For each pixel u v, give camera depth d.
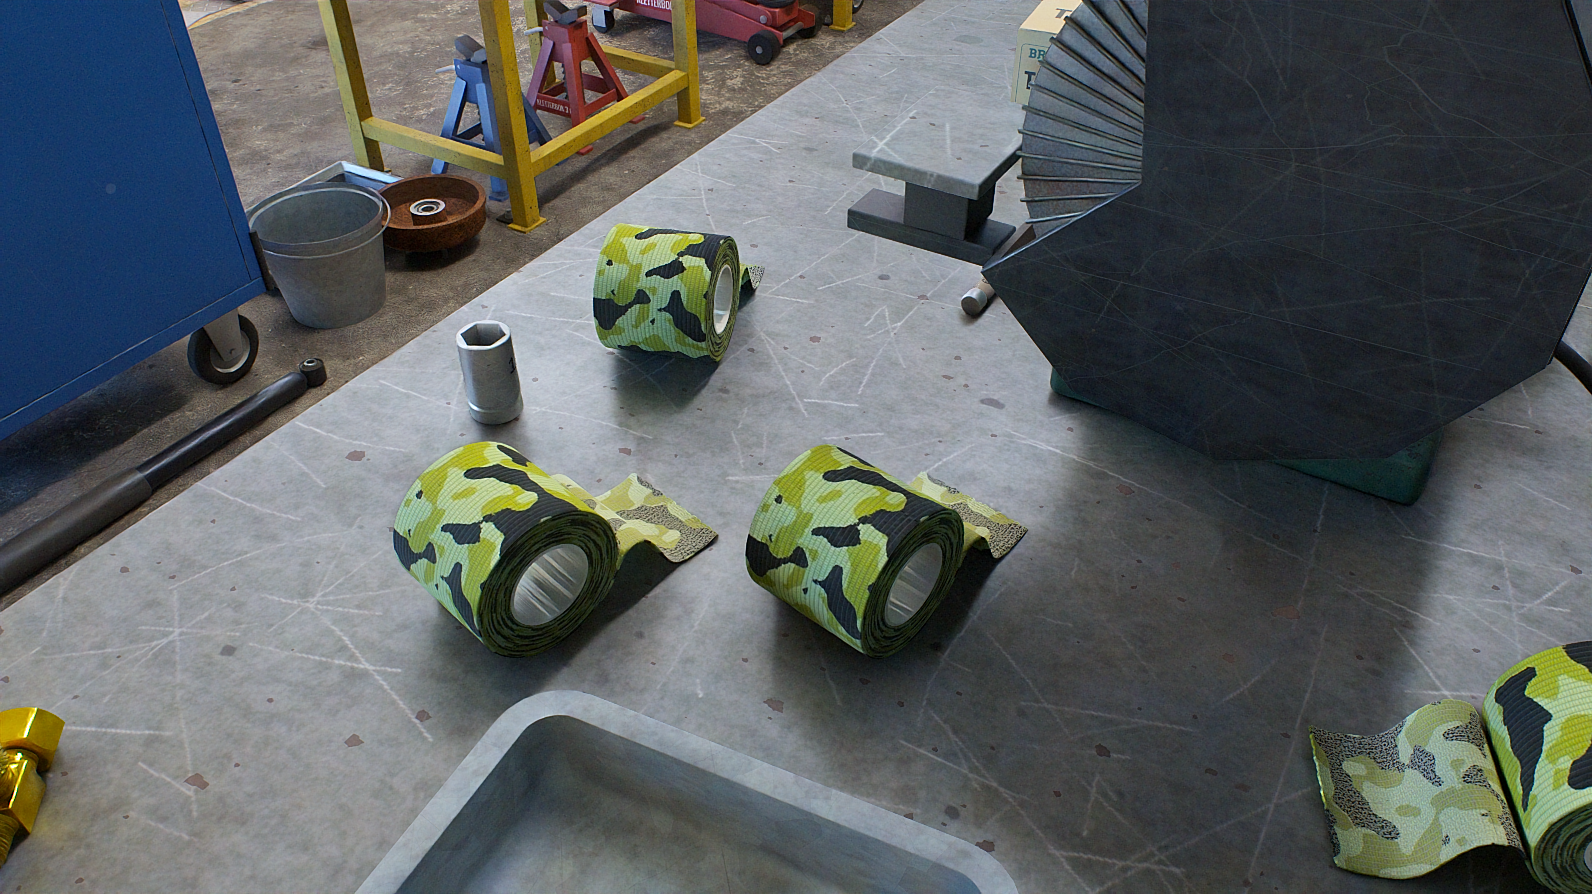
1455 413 0.340
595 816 0.358
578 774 0.362
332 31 2.454
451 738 0.381
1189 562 0.443
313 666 0.404
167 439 1.941
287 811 0.361
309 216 2.245
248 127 2.866
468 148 2.468
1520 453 0.492
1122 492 0.473
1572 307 0.309
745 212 0.652
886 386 0.528
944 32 0.861
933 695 0.395
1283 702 0.392
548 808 0.358
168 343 1.868
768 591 0.431
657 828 0.353
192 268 1.862
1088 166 0.375
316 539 0.452
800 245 0.624
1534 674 0.344
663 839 0.351
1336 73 0.308
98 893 0.340
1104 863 0.347
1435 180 0.310
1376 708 0.391
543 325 0.566
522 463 0.408
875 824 0.323
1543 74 0.285
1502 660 0.406
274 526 0.458
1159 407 0.390
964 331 0.562
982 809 0.361
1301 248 0.337
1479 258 0.314
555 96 2.854
